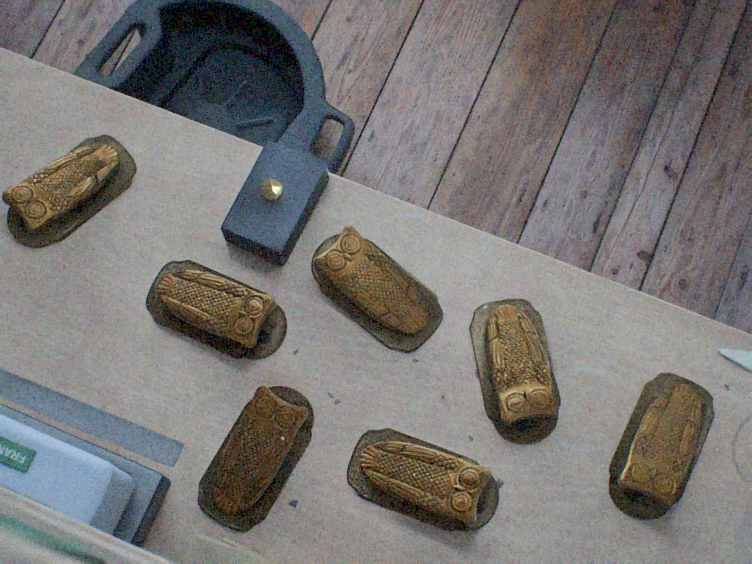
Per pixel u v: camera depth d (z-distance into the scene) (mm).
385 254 1243
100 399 1212
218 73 2318
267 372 1215
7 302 1245
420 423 1195
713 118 2260
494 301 1225
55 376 1220
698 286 2163
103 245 1261
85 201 1271
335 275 1203
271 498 1172
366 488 1172
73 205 1243
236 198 1230
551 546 1155
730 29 2316
